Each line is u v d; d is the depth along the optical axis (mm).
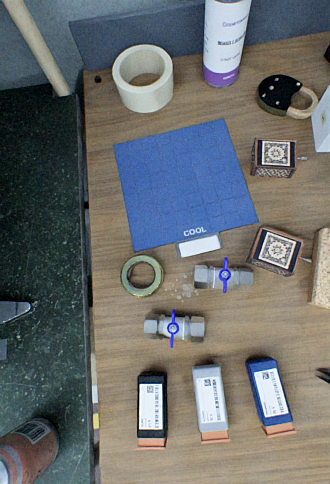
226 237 455
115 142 518
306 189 468
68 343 448
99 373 414
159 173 491
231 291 432
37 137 558
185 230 460
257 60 545
